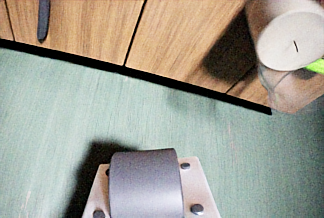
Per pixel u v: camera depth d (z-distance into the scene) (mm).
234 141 354
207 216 91
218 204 292
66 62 319
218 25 209
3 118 247
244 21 186
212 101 378
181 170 129
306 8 125
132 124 308
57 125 271
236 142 354
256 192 321
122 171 98
